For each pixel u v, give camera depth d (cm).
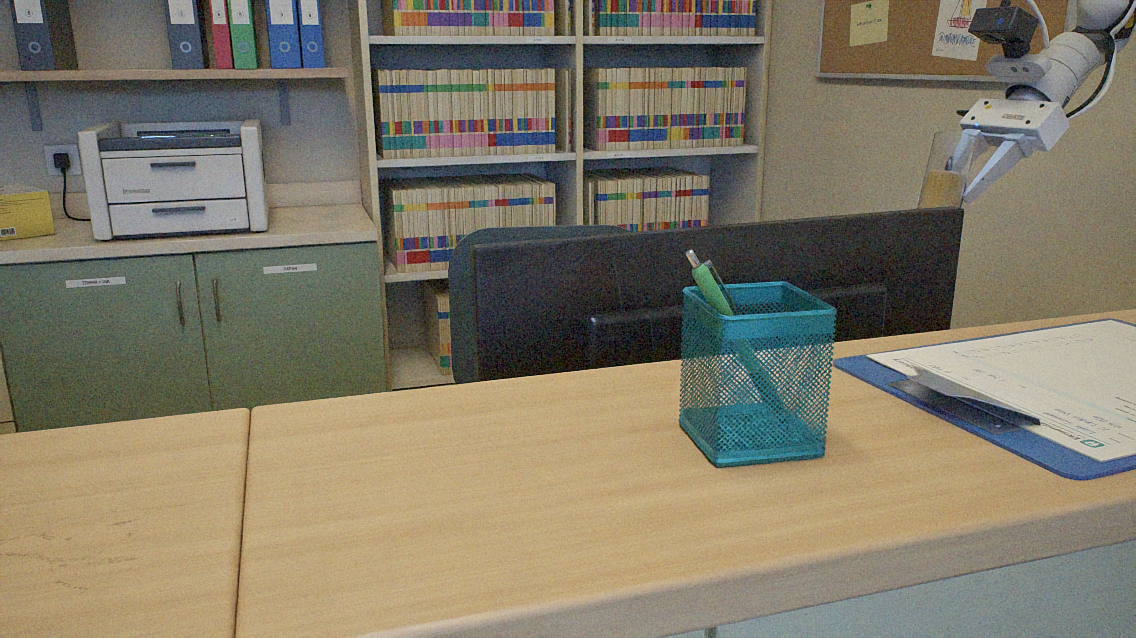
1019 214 179.9
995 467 53.1
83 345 217.1
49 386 217.3
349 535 46.0
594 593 40.9
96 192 210.6
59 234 225.3
